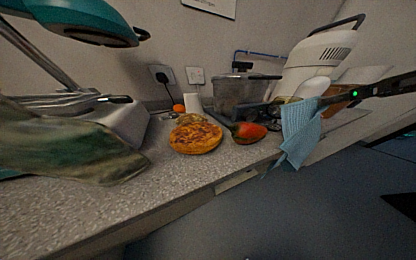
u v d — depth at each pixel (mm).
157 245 549
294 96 256
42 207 112
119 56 307
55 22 159
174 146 184
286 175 959
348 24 493
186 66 400
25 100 175
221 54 422
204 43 371
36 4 145
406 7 376
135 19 272
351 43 294
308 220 651
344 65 550
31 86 280
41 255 82
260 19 390
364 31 465
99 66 305
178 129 227
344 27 506
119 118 169
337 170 1016
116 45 262
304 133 211
